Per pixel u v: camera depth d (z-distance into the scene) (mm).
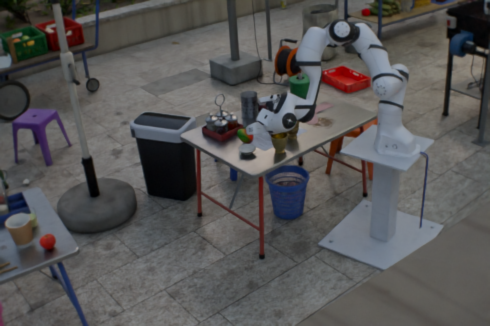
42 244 2241
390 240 3009
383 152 2728
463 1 4051
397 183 2895
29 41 4707
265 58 5564
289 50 4909
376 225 2992
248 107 3171
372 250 2948
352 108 3244
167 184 3470
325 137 2960
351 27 2530
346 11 5839
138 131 3329
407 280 184
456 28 3882
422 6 6024
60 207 3326
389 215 2921
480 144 3847
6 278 2135
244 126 3129
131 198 3379
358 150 2780
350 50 5568
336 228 3134
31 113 4052
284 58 4876
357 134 3489
